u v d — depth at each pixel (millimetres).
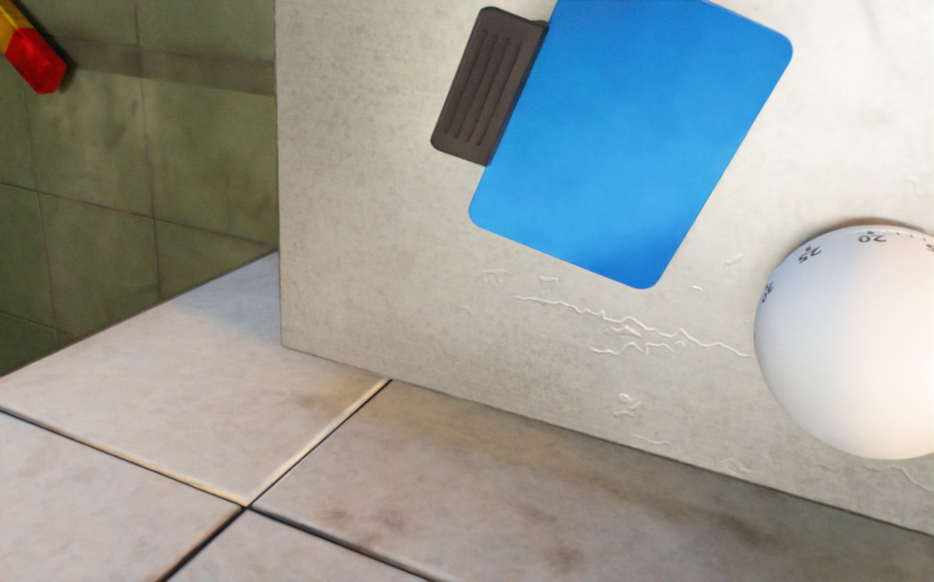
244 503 285
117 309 1498
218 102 1236
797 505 302
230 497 288
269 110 1198
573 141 226
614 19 209
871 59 207
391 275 297
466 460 316
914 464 235
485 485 301
